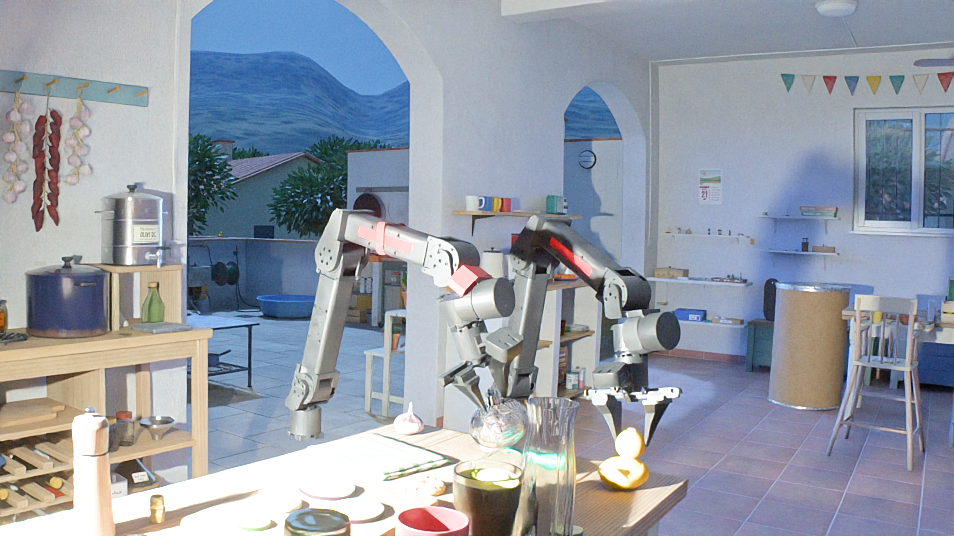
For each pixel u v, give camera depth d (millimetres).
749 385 5951
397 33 4456
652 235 7418
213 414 5124
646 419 1200
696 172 7221
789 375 5155
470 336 1224
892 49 5747
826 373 4999
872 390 5586
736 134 6911
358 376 6477
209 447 4362
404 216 9801
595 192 8006
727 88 6941
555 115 5732
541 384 5110
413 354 4865
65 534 1000
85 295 2575
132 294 3153
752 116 6787
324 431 4764
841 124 6198
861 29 5279
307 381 1473
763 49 6285
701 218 7208
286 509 1061
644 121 7145
